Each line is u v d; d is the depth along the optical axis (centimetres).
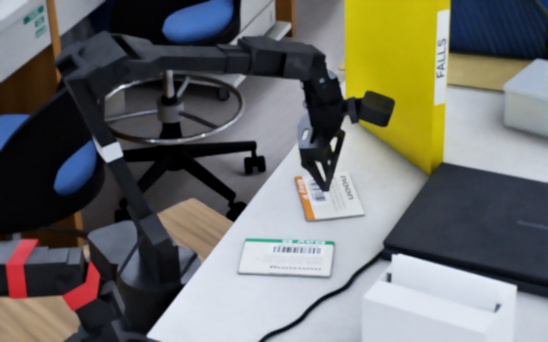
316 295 178.1
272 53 183.5
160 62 174.6
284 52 183.4
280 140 406.5
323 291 178.9
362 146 214.3
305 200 198.8
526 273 176.1
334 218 195.0
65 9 318.5
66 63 174.5
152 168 368.9
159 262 187.4
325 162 199.6
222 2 351.2
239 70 181.3
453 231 185.7
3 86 327.2
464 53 242.6
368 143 215.1
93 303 140.9
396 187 202.5
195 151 377.7
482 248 181.7
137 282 189.9
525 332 169.6
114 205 375.5
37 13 306.7
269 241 189.2
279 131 411.7
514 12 236.6
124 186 182.1
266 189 203.2
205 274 183.3
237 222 195.0
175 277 189.8
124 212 360.7
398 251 183.6
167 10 331.3
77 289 140.1
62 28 318.6
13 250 143.0
